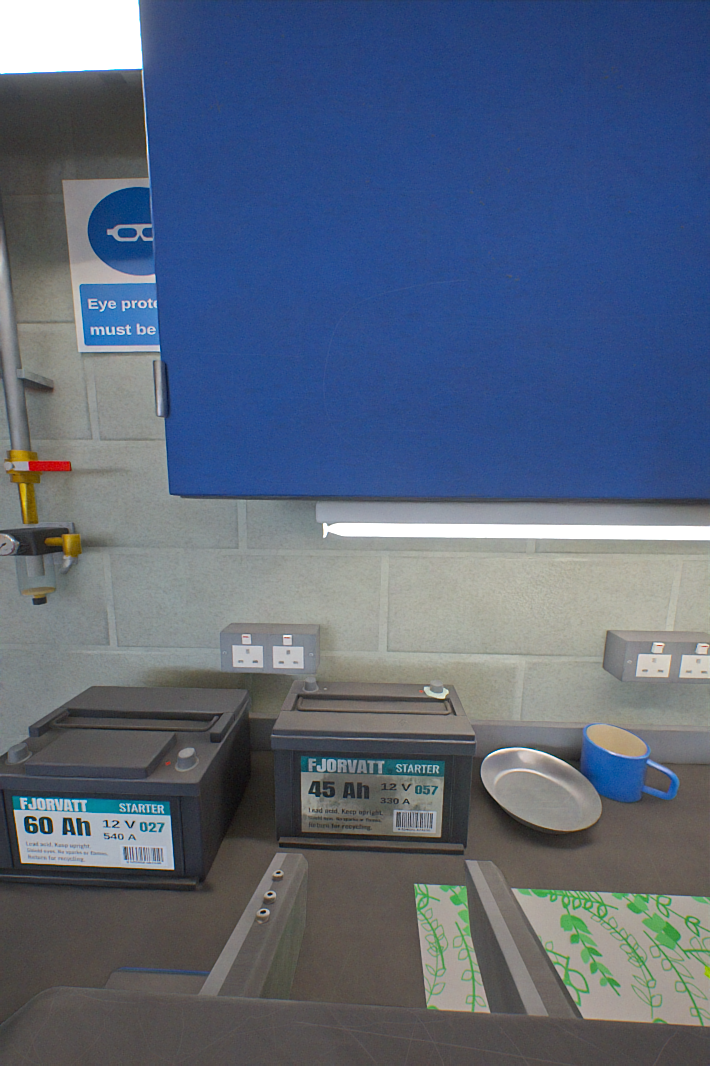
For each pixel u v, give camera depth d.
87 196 0.520
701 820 0.494
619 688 0.602
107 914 0.377
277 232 0.249
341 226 0.247
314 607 0.601
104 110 0.506
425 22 0.228
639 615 0.583
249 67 0.235
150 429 0.569
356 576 0.591
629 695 0.603
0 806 0.403
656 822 0.490
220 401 0.267
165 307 0.259
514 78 0.231
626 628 0.587
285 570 0.594
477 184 0.240
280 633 0.561
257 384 0.264
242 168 0.244
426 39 0.230
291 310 0.256
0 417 0.574
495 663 0.604
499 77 0.231
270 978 0.067
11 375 0.511
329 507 0.355
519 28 0.227
